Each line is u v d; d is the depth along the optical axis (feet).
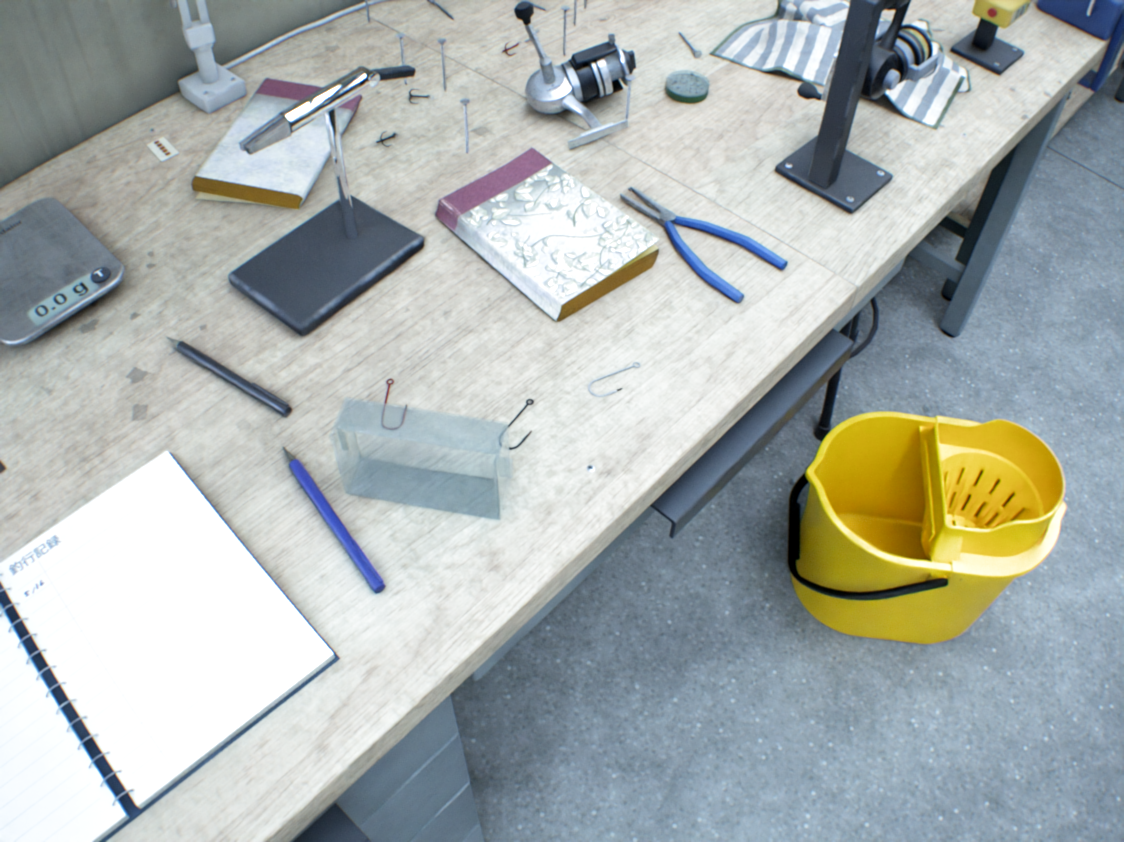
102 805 1.604
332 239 2.544
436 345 2.372
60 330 2.372
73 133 2.882
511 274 2.500
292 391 2.265
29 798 1.598
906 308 6.007
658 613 4.606
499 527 2.049
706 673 4.416
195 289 2.476
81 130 2.900
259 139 2.072
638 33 3.389
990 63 3.369
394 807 2.261
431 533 2.033
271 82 2.961
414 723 1.846
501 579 1.970
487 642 1.900
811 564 4.379
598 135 2.891
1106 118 7.714
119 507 2.010
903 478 4.665
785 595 4.687
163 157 2.844
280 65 3.197
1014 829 3.950
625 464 2.164
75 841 1.558
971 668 4.453
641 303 2.489
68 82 2.761
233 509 2.050
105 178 2.782
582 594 4.658
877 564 3.961
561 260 2.485
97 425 2.180
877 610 4.273
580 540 2.036
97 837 1.568
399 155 2.864
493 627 1.901
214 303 2.445
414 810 2.399
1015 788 4.071
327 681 1.813
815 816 3.997
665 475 2.171
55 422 2.181
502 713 4.261
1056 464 3.948
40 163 2.847
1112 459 5.295
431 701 1.848
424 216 2.683
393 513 2.061
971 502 4.438
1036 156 4.687
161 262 2.542
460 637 1.885
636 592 4.675
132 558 1.933
